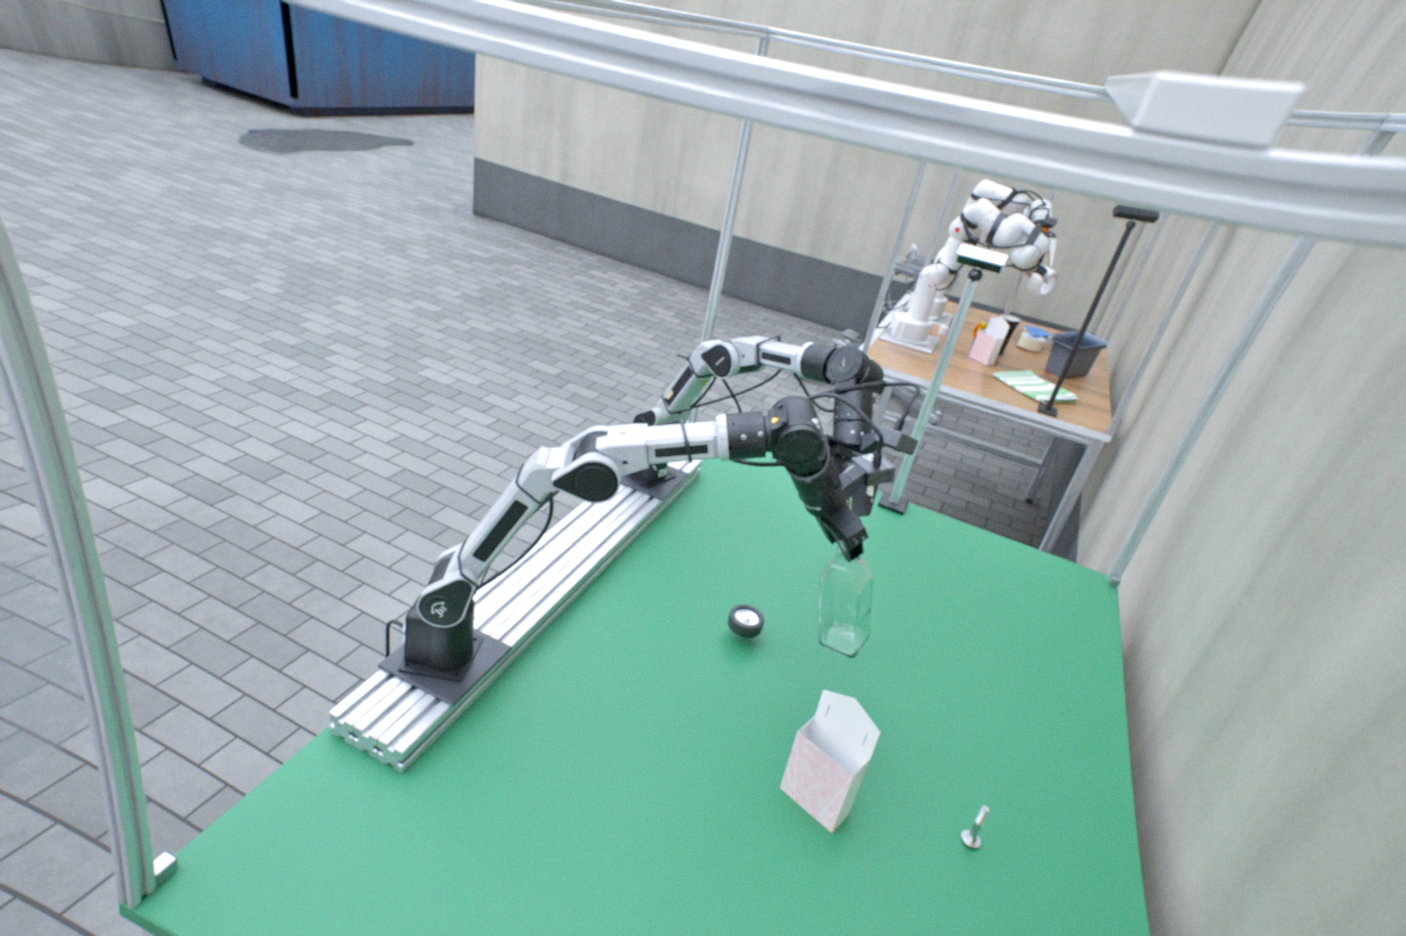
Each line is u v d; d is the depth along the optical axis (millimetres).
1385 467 1004
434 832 957
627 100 5827
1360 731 859
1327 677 940
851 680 1298
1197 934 1026
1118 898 1049
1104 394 2962
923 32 4863
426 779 1015
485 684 1143
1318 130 1974
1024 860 1068
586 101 5971
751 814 1050
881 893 989
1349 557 992
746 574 1494
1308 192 245
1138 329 3321
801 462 955
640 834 998
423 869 918
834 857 1019
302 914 861
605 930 893
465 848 946
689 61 298
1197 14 4333
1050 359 3057
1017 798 1153
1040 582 1648
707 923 919
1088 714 1331
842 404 1166
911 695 1294
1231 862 998
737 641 1329
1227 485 1485
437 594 1026
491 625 1209
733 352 1340
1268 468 1330
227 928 844
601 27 308
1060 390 2863
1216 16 4309
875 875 1008
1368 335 1201
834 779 1020
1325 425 1197
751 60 289
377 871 908
